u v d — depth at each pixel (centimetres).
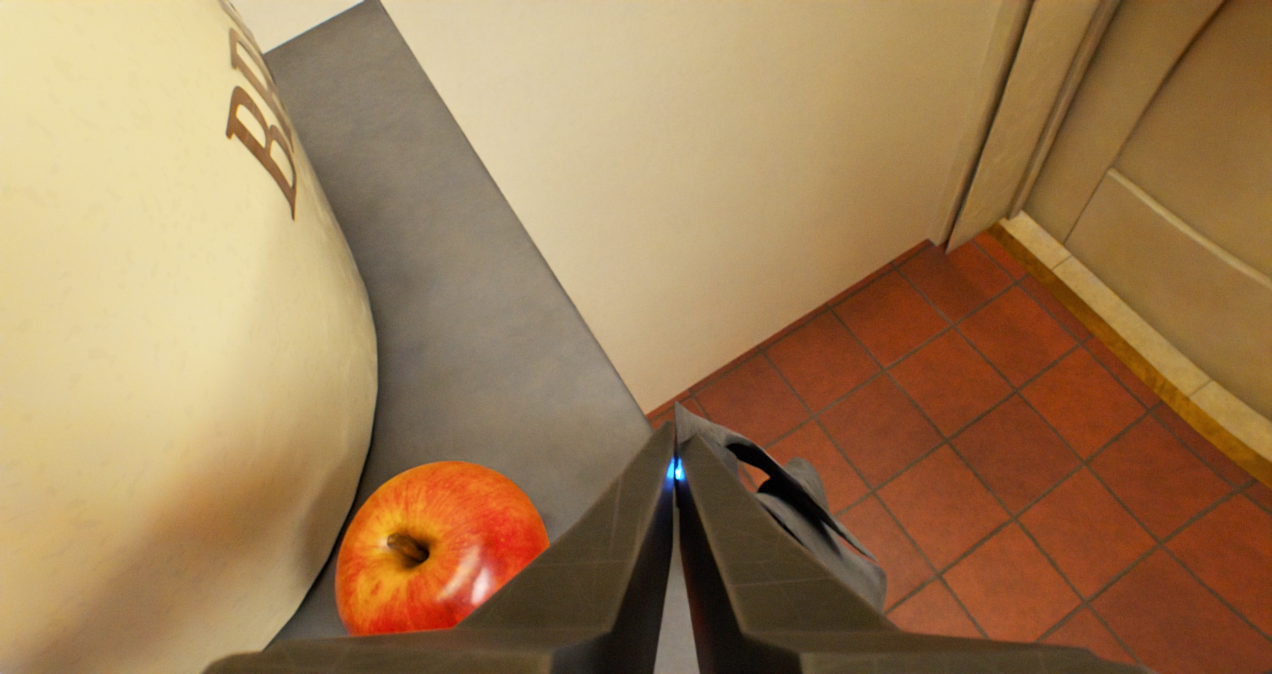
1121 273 114.6
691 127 73.0
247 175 19.0
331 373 24.3
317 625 26.0
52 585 14.4
